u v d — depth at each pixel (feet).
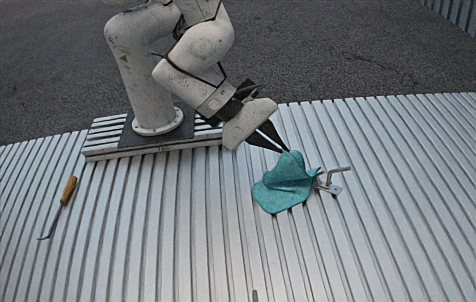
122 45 2.079
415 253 2.046
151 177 2.571
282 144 2.225
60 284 1.858
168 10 2.194
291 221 2.287
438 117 3.070
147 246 2.093
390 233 2.159
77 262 1.984
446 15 11.907
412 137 2.851
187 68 1.790
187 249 2.083
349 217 2.256
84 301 1.789
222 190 2.490
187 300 1.835
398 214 2.267
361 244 2.104
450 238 2.144
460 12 11.100
